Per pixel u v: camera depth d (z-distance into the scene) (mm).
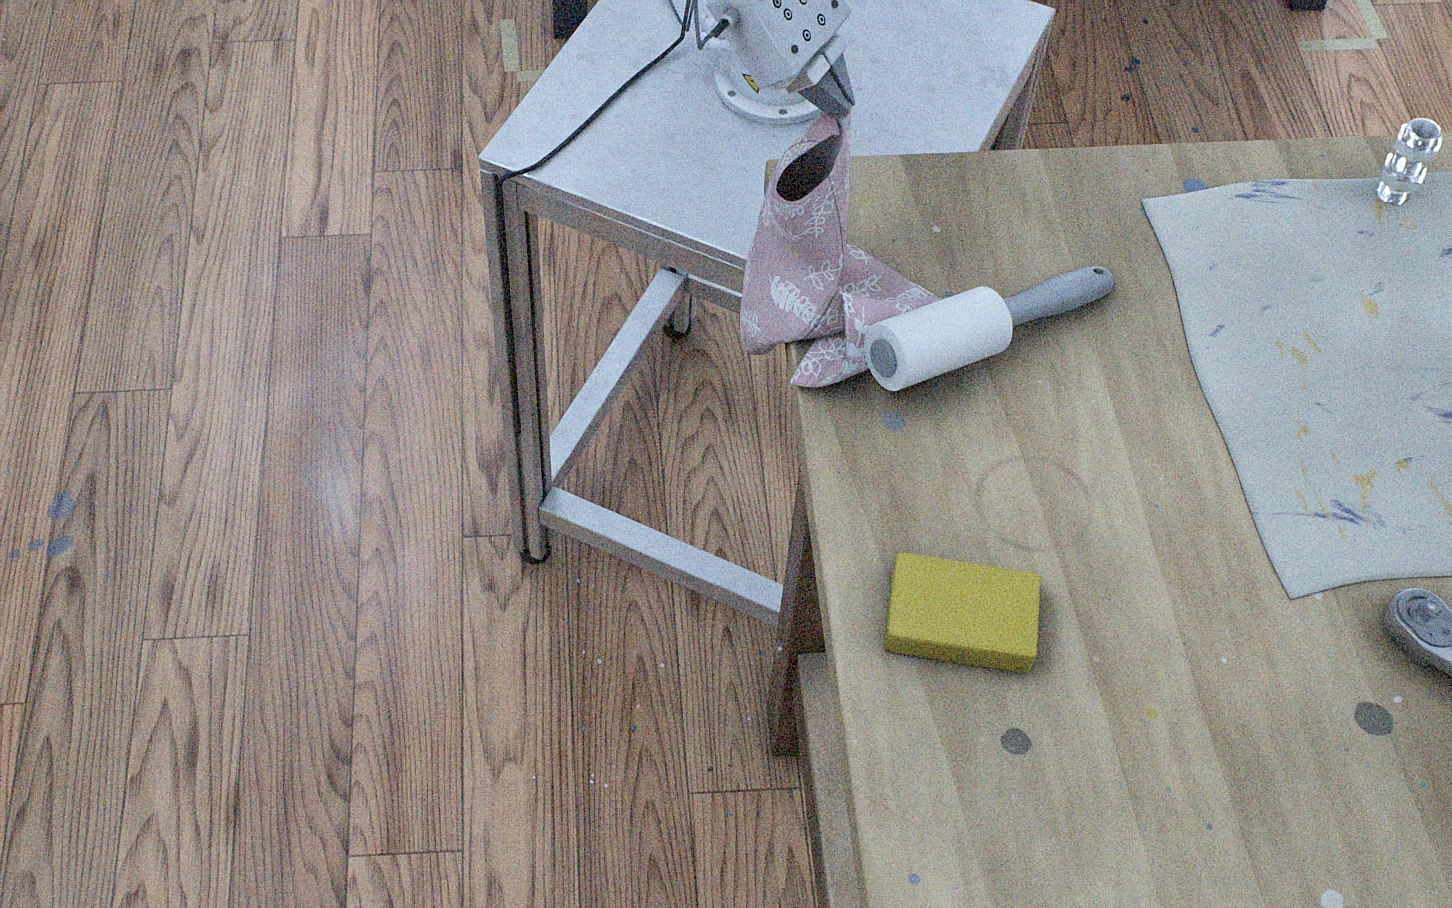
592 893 2033
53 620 2241
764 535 2311
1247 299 1411
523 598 2258
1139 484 1311
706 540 2307
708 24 1775
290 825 2082
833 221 1296
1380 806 1164
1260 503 1299
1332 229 1454
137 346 2495
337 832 2077
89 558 2294
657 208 1678
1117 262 1435
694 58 1796
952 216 1465
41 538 2312
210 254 2594
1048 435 1337
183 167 2695
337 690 2183
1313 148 1508
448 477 2365
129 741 2144
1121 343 1387
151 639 2225
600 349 2490
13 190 2668
